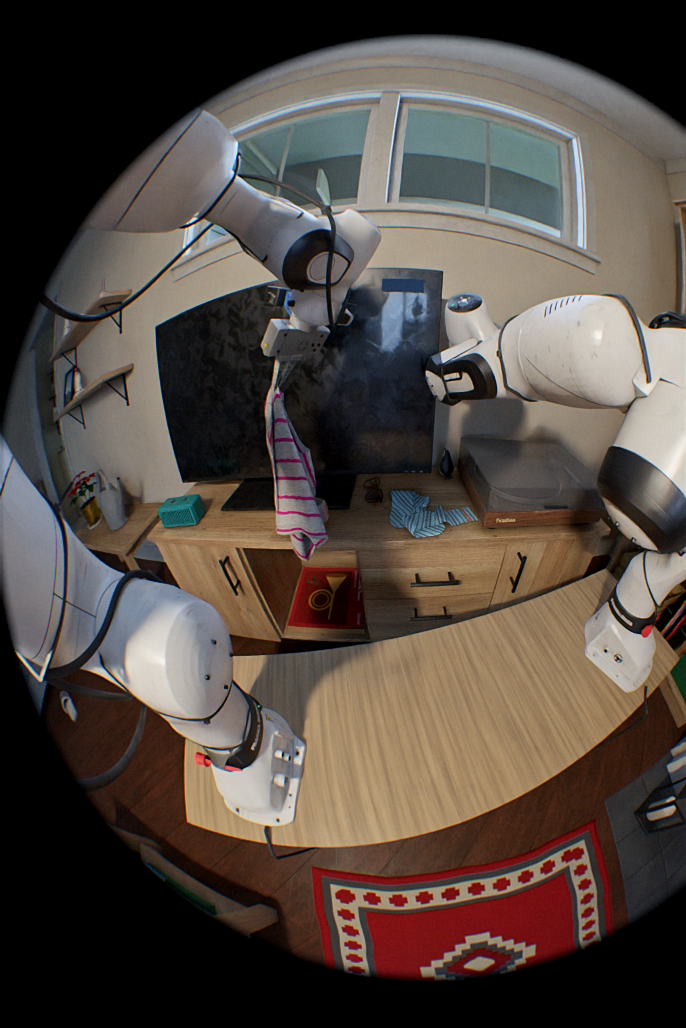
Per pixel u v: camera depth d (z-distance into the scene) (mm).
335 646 964
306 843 180
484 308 409
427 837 421
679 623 714
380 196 524
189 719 116
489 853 363
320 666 465
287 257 201
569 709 398
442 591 804
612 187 427
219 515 691
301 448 544
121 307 86
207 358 544
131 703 430
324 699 410
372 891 239
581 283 717
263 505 730
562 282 720
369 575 737
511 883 252
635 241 570
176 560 638
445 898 228
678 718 560
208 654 134
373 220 566
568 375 183
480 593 835
